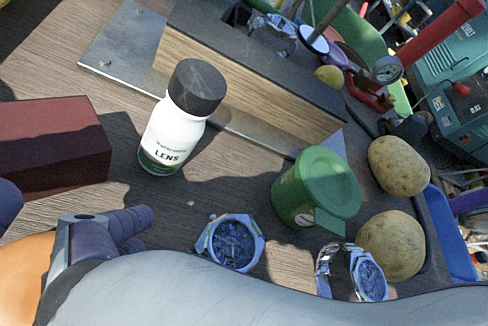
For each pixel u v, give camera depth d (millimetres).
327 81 444
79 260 64
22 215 185
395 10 3413
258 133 336
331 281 295
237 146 319
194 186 264
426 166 388
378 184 438
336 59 582
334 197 273
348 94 541
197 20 283
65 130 176
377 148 417
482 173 2789
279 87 310
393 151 399
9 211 84
